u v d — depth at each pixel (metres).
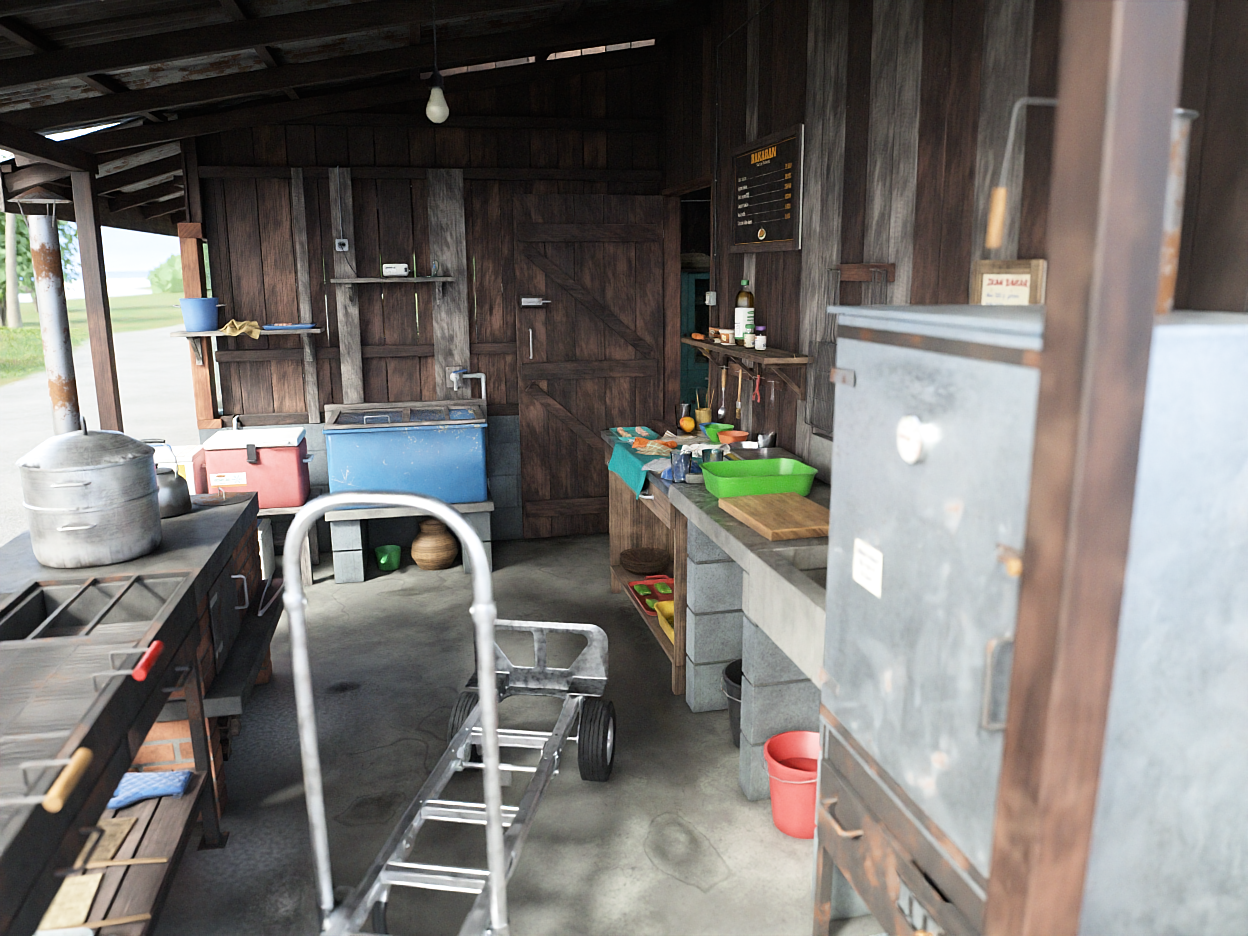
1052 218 1.034
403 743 3.093
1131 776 1.332
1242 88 1.534
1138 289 0.985
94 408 11.017
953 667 1.471
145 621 2.386
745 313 3.764
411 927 2.206
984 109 2.263
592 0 4.017
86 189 4.377
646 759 2.987
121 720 1.802
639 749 3.050
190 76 3.982
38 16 2.851
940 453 1.479
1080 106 0.976
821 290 3.263
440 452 4.653
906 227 2.668
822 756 2.034
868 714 1.777
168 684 2.131
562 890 2.345
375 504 1.654
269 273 4.931
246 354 4.935
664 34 4.844
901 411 1.595
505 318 5.267
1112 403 1.008
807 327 3.398
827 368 3.081
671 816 2.669
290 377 5.069
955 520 1.446
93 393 12.455
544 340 5.209
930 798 1.559
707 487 3.107
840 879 2.193
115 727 1.765
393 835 2.129
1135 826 1.356
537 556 5.138
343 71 3.957
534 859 2.472
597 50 5.070
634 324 5.316
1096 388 0.999
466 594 4.536
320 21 3.209
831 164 3.124
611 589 4.554
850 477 1.804
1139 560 1.249
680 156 4.876
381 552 4.973
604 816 2.671
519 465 5.387
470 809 2.244
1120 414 1.013
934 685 1.531
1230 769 1.378
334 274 5.007
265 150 4.797
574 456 5.394
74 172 4.349
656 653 3.823
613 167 5.226
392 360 5.174
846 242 3.049
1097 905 1.373
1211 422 1.229
